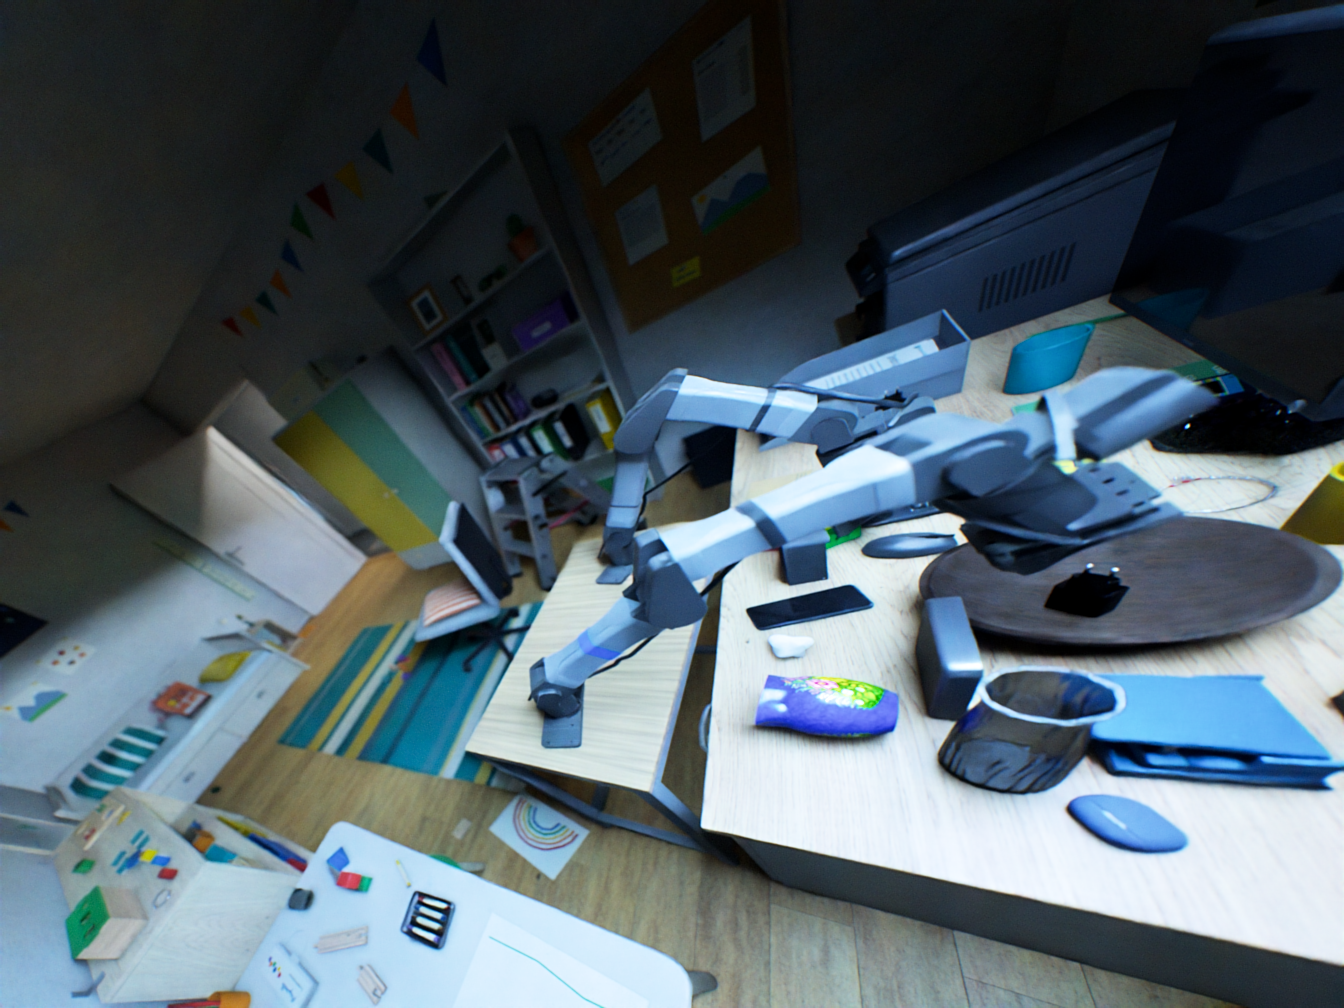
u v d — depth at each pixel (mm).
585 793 1377
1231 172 463
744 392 584
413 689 2347
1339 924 295
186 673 3405
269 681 3127
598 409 2061
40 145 1121
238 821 2214
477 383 2127
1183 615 432
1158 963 527
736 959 918
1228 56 455
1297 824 330
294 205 1912
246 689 3001
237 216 1988
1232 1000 598
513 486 2657
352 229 1931
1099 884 357
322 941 958
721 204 1524
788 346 1838
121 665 3151
